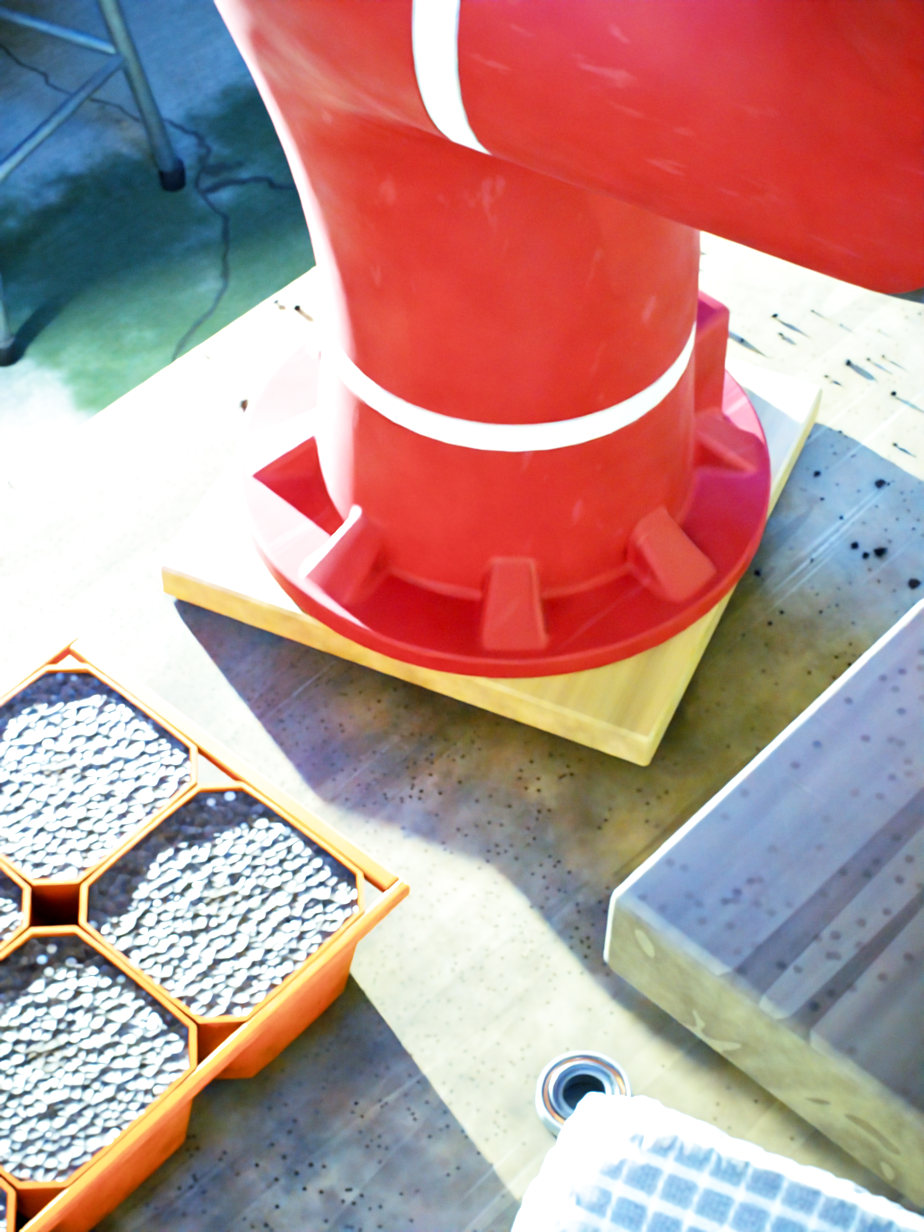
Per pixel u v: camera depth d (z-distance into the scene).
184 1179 0.704
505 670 0.809
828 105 0.485
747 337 0.957
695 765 0.811
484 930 0.765
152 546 0.877
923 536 0.883
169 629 0.850
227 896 0.713
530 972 0.754
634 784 0.805
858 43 0.463
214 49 2.553
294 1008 0.713
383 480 0.806
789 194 0.516
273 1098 0.723
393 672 0.831
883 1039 0.276
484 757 0.812
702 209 0.542
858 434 0.920
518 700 0.811
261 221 2.354
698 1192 0.625
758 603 0.860
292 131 0.692
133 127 2.458
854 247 0.521
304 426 0.859
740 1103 0.723
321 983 0.719
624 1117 0.641
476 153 0.674
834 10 0.464
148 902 0.712
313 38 0.571
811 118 0.491
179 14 2.599
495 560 0.811
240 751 0.813
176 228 2.346
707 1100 0.723
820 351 0.952
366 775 0.807
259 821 0.732
